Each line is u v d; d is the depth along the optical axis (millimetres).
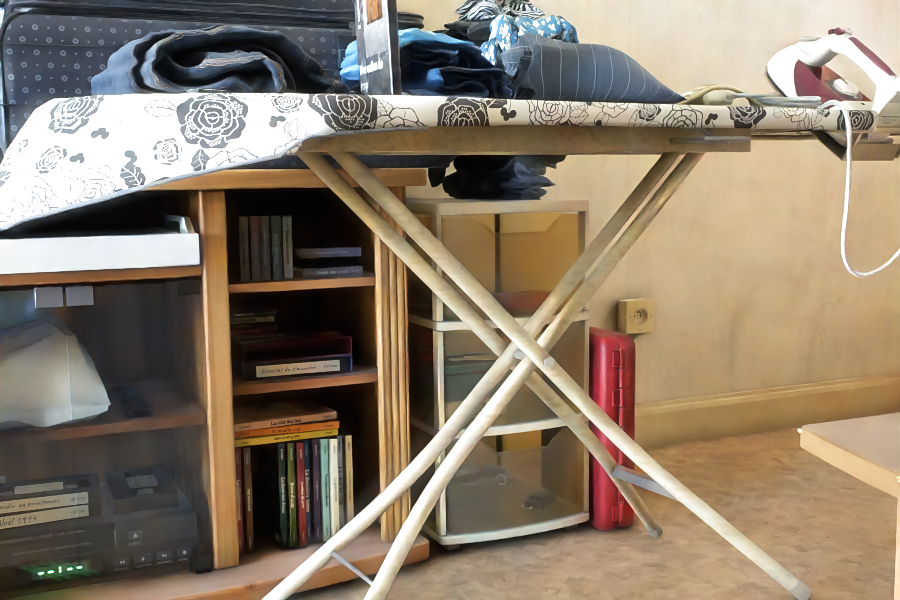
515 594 1732
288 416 1809
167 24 1639
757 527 2045
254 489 2180
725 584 1762
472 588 1759
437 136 1391
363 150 1340
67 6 1578
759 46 2698
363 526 1546
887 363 2999
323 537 1851
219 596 1645
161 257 1623
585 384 2009
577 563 1867
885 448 985
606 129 1527
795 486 2310
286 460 1814
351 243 2005
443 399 1886
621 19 2518
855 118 1615
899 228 2966
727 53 2658
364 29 1324
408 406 1838
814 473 2409
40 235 1772
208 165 1121
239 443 1768
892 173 2934
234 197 2110
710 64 2640
